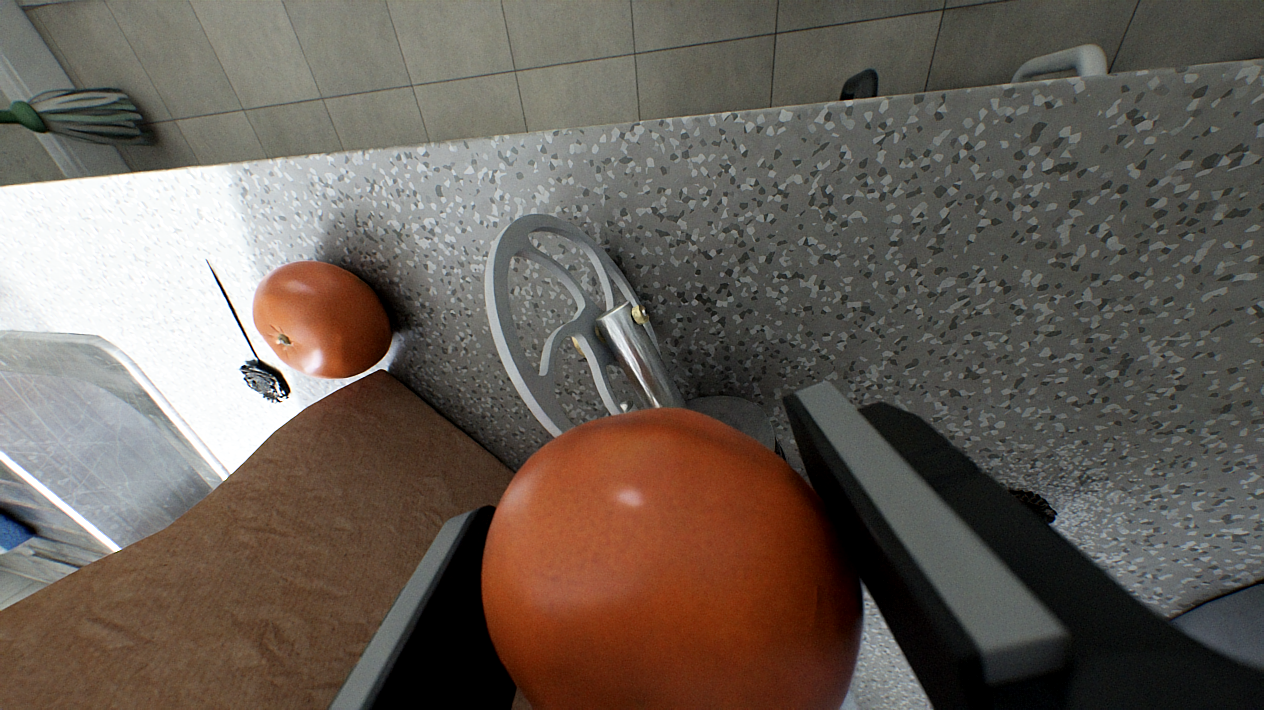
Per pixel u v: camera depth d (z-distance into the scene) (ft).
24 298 0.822
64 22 3.674
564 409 0.630
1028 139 0.339
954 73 2.481
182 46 3.533
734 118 0.380
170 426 0.945
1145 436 0.445
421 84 3.236
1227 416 0.415
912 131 0.354
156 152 4.191
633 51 2.799
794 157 0.385
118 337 0.817
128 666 0.348
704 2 2.579
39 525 1.715
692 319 0.498
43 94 3.836
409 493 0.587
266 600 0.433
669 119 0.394
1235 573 0.507
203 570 0.413
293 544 0.473
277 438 0.508
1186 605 0.550
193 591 0.400
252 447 0.925
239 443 0.929
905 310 0.434
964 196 0.370
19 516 1.749
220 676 0.378
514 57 2.986
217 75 3.597
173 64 3.640
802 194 0.400
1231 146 0.314
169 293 0.707
